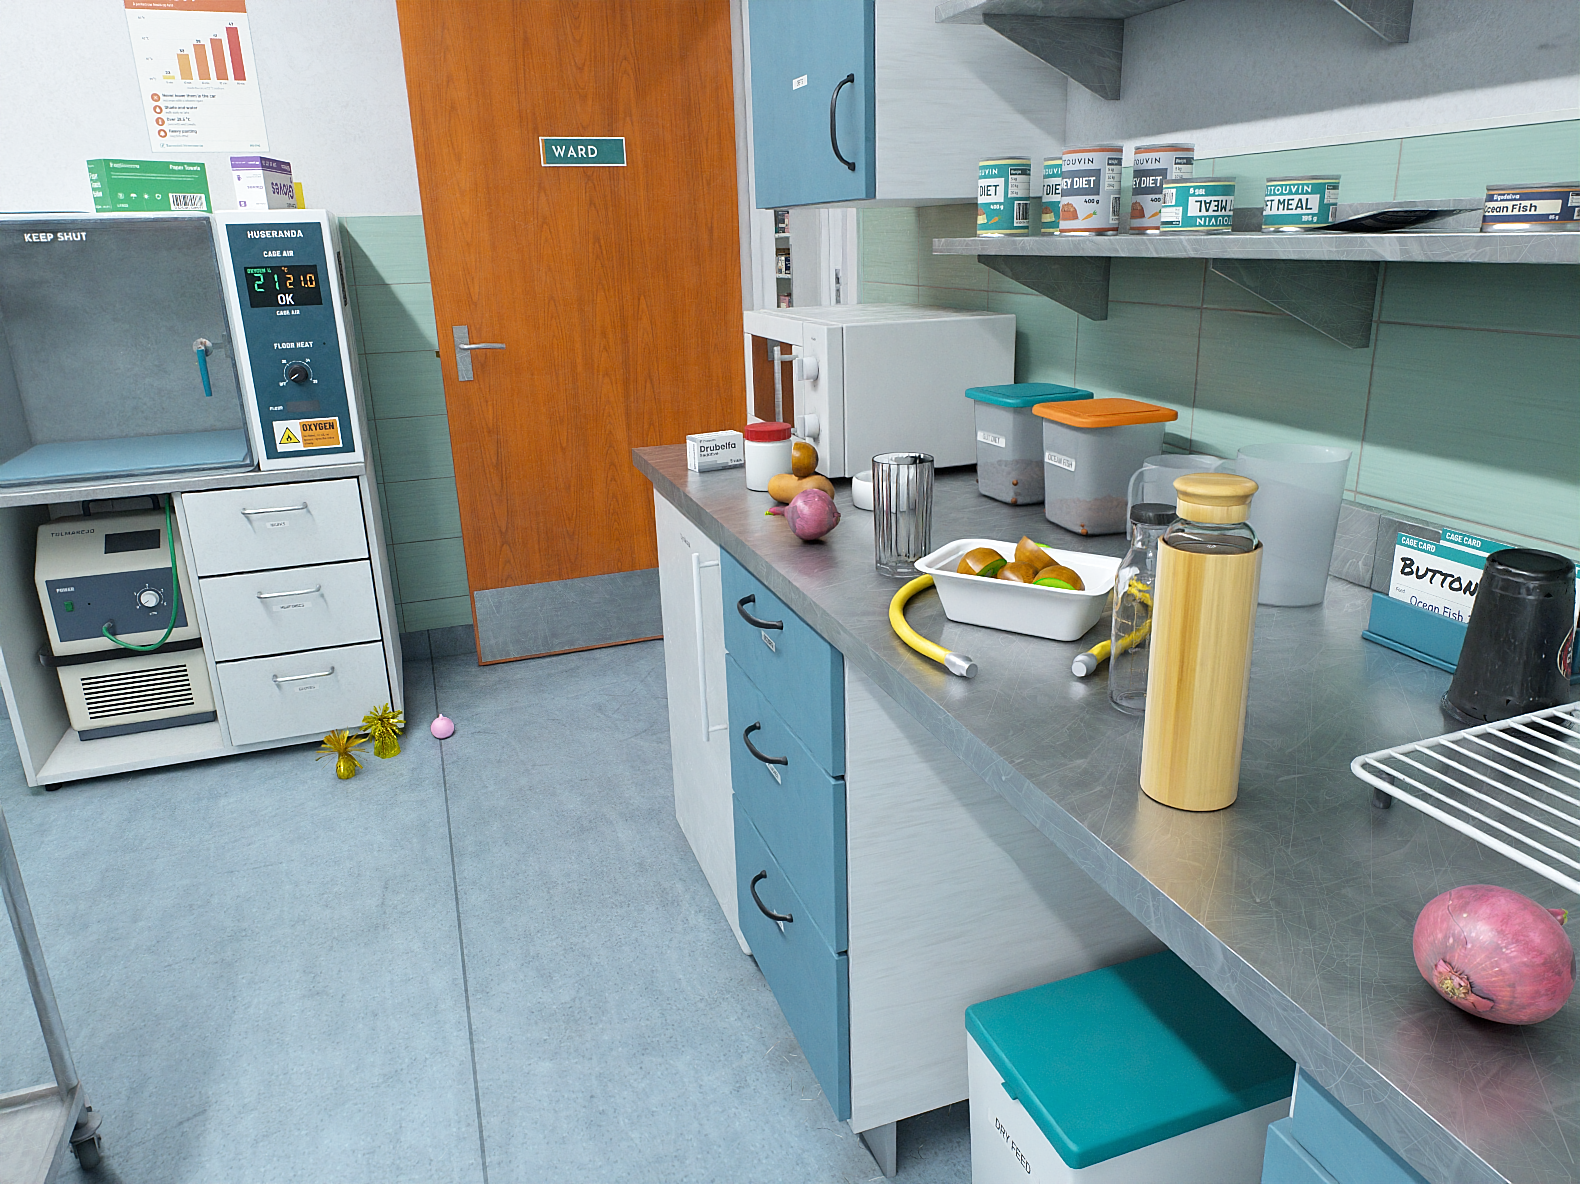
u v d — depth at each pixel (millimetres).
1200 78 1458
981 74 1683
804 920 1562
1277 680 1025
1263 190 1378
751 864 1816
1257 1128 1280
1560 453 1063
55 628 2834
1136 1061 1302
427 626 3591
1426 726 924
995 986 1549
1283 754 883
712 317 3479
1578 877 709
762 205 2133
